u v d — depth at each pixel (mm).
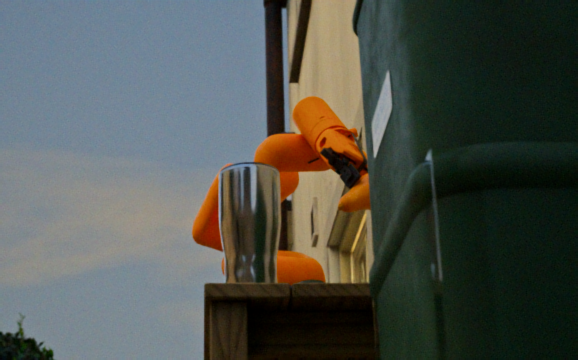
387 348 1158
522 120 975
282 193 2475
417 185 991
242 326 1419
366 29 1275
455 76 998
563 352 906
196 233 2594
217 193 2549
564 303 921
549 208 949
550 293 923
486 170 953
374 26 1219
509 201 950
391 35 1115
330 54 4984
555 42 1004
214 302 1428
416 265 1003
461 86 993
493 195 953
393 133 1113
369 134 1265
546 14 1014
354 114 4202
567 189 956
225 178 1566
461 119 983
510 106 979
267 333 1463
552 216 946
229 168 1566
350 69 4315
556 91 987
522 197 951
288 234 7041
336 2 4763
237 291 1424
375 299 1239
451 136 983
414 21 1045
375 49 1215
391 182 1127
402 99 1062
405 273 1057
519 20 1010
